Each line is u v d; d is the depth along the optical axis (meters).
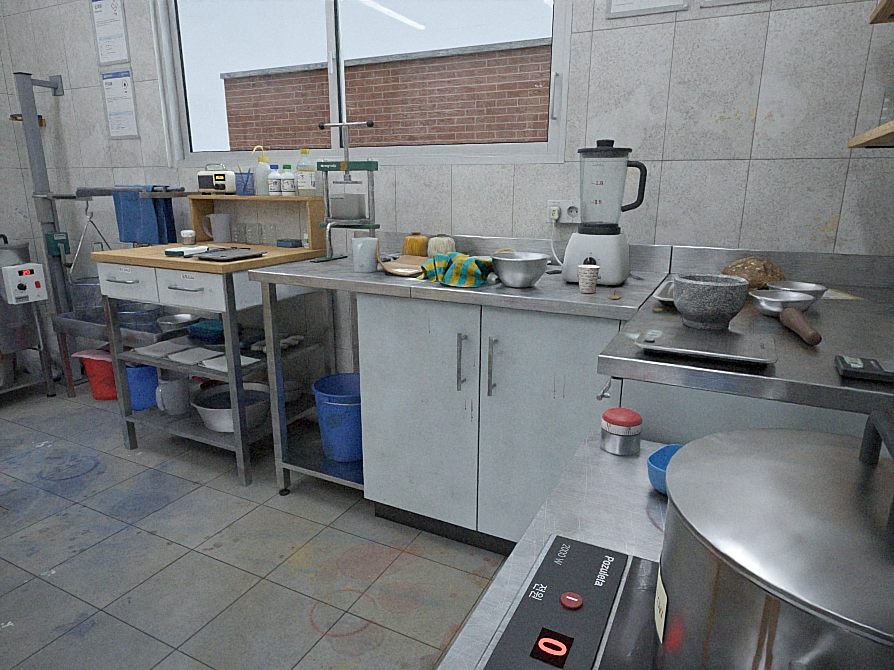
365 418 1.859
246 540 1.881
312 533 1.920
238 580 1.692
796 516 0.303
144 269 2.176
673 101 1.782
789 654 0.267
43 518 2.000
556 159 2.008
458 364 1.603
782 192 1.707
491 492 1.703
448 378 1.680
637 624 0.467
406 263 2.022
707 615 0.307
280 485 2.143
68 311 3.252
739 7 1.652
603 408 1.487
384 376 1.785
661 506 0.763
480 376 1.642
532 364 1.549
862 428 0.832
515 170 2.058
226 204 2.726
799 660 0.264
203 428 2.348
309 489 2.195
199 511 2.046
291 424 2.786
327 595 1.632
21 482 2.237
